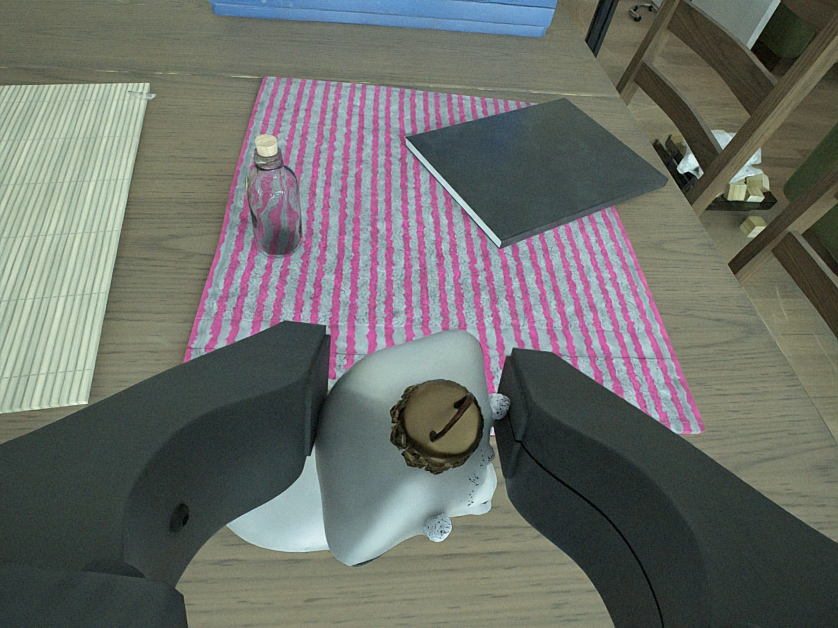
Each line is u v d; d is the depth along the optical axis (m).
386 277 0.418
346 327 0.384
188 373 0.075
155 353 0.357
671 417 0.366
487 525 0.310
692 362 0.404
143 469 0.055
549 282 0.435
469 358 0.095
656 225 0.504
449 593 0.285
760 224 1.674
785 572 0.052
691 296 0.449
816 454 0.364
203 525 0.073
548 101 0.629
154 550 0.061
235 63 0.606
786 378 0.404
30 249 0.396
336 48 0.654
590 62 0.709
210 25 0.658
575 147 0.547
